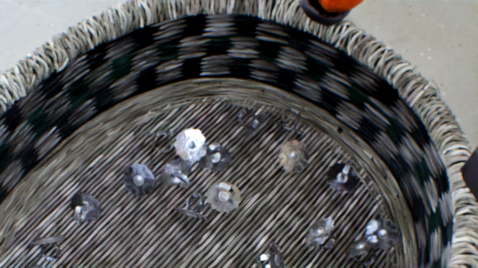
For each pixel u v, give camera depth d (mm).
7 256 428
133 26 381
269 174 439
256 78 461
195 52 434
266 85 464
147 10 370
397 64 337
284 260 413
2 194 432
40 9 545
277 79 452
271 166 441
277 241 418
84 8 539
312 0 359
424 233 381
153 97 474
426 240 381
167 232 426
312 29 365
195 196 419
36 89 380
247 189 437
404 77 333
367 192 429
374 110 395
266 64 436
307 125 454
